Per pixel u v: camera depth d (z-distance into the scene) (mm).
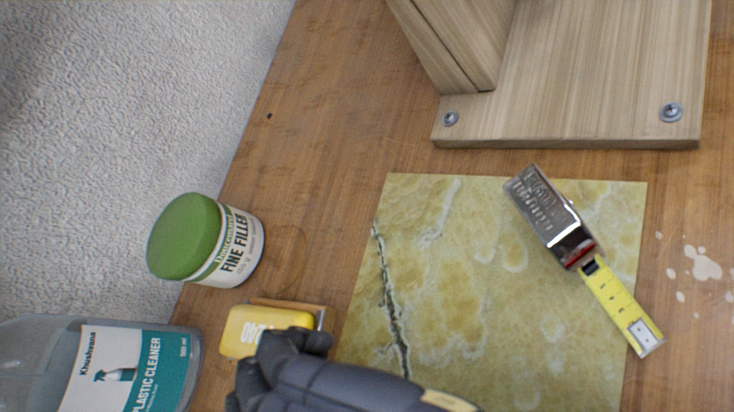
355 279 381
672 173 295
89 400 342
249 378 198
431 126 402
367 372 176
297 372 173
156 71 466
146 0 453
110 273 444
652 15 321
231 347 370
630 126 299
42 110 389
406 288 351
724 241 267
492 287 319
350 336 358
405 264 359
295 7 578
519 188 251
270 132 508
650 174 301
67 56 402
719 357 248
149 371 381
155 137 470
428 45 318
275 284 421
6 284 378
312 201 437
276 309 368
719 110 295
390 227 378
